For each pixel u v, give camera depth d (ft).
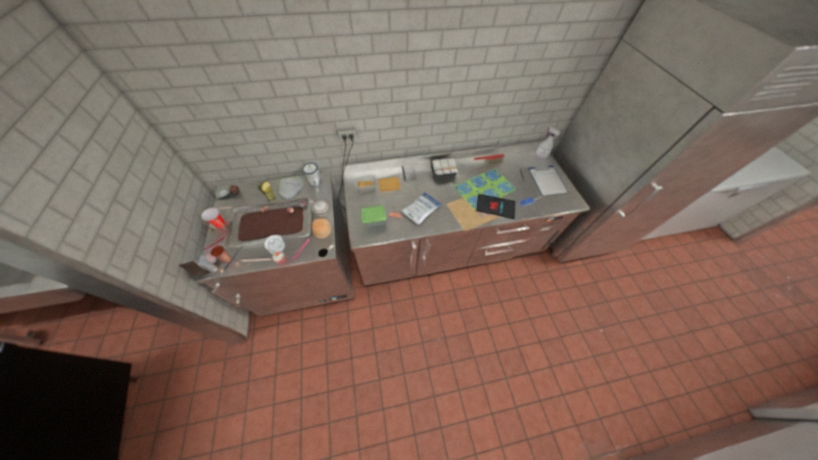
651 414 6.765
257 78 4.945
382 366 7.168
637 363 7.402
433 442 6.329
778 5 4.246
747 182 7.382
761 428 6.130
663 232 9.254
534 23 5.154
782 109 4.380
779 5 4.247
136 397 6.629
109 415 5.768
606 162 6.332
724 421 6.732
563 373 7.210
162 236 5.064
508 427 6.530
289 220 5.963
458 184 7.003
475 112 6.550
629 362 7.409
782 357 7.604
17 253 3.084
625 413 6.760
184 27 4.151
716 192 7.456
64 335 7.342
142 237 4.625
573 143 7.220
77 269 3.536
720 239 9.753
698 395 7.026
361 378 7.001
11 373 4.486
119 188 4.344
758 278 8.939
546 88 6.407
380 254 6.539
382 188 6.808
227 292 5.870
